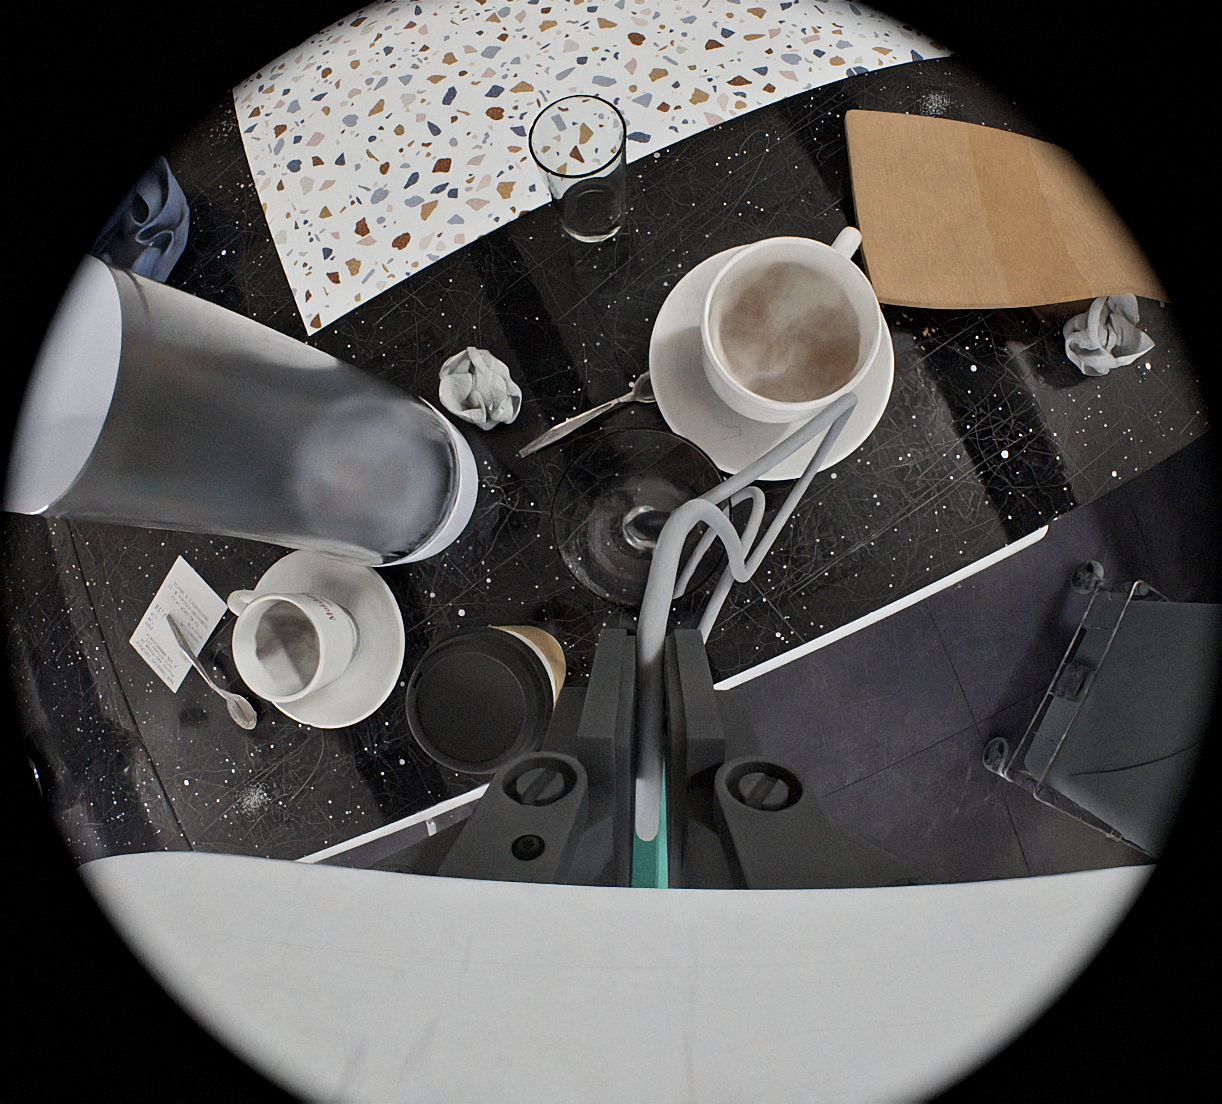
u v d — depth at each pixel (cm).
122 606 36.0
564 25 32.2
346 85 33.7
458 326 33.3
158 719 35.8
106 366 10.6
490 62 32.7
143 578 35.7
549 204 32.7
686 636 10.2
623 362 32.4
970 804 119.4
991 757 114.4
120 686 36.2
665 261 32.1
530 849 5.5
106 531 36.0
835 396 24.7
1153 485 113.9
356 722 34.3
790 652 36.2
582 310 32.6
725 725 8.7
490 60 32.7
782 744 123.2
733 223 31.7
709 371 26.9
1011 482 30.5
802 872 5.1
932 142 30.0
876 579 31.3
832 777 122.3
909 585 31.1
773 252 25.6
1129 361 26.6
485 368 30.6
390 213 33.5
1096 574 108.3
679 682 8.7
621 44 31.9
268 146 34.3
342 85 33.7
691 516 12.3
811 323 29.3
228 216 34.8
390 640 32.7
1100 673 95.7
